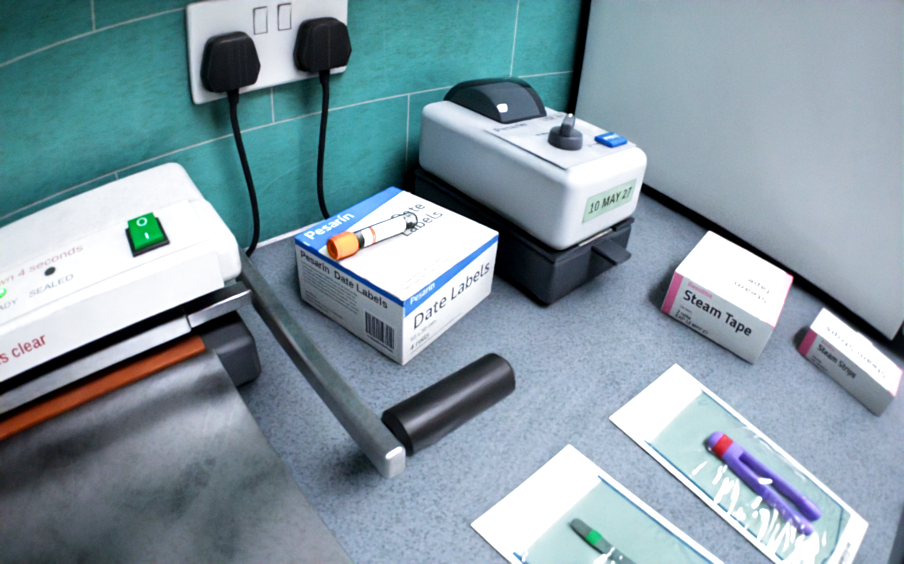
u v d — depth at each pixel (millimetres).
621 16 559
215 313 306
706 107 520
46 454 221
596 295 463
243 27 362
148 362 291
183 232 275
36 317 209
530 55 599
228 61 348
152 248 258
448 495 296
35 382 231
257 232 453
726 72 482
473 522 280
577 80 682
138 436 247
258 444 256
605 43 595
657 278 491
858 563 225
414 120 541
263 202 472
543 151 401
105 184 355
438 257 386
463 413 251
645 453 324
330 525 272
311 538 216
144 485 223
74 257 248
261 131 433
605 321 435
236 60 352
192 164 404
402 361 378
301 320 413
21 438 224
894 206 365
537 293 440
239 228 468
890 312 396
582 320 434
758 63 445
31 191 308
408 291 352
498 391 263
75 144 320
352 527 273
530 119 461
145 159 371
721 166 532
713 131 524
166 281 255
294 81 429
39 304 213
